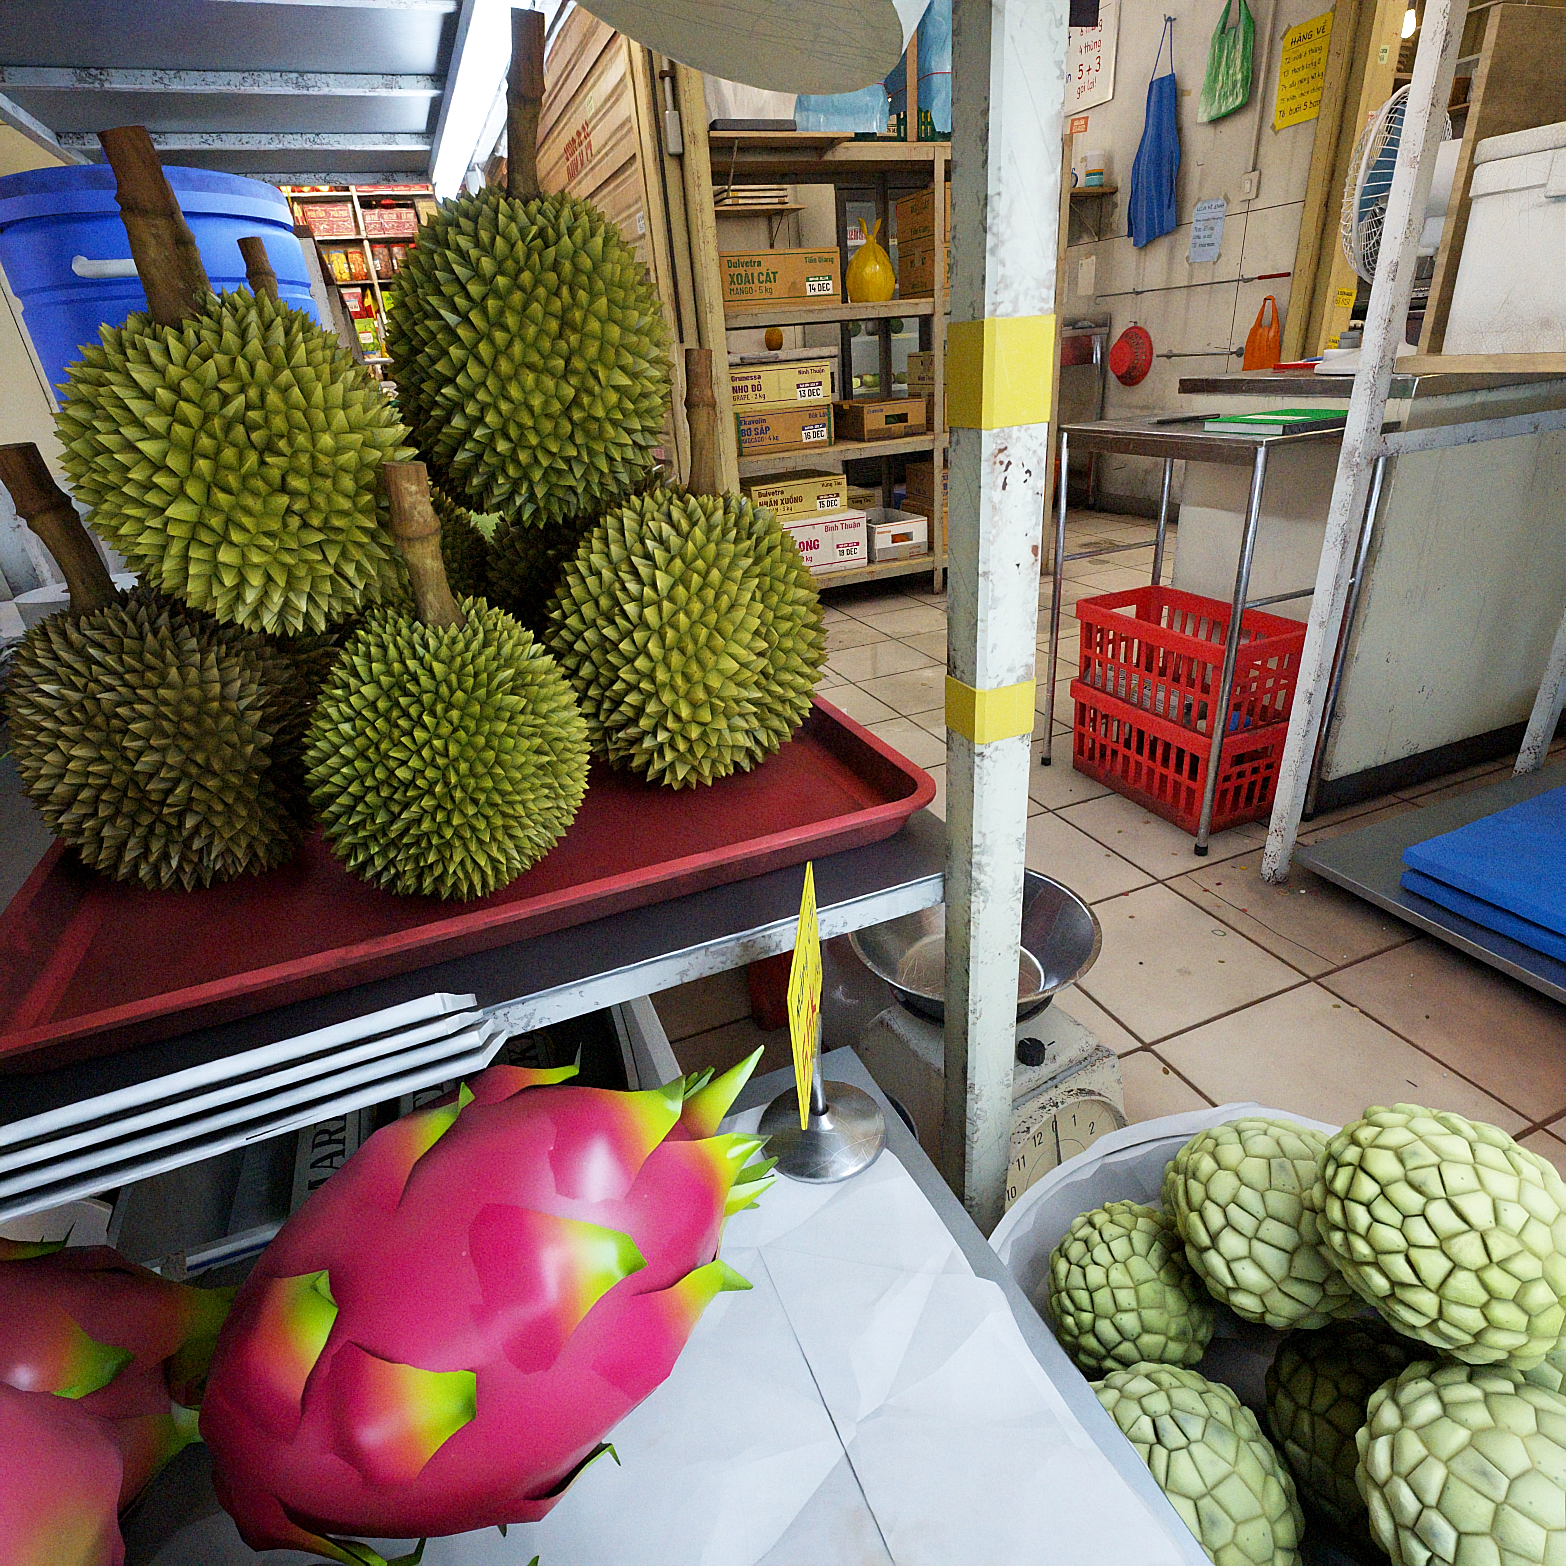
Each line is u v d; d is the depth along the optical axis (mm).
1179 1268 385
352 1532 193
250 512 363
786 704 522
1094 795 1833
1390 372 1162
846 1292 317
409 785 390
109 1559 172
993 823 415
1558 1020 1178
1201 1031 1207
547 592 637
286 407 363
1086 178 4084
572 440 489
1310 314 3328
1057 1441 269
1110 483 4550
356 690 385
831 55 221
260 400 358
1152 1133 494
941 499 3207
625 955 412
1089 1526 250
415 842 403
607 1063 762
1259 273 3537
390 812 396
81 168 794
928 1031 882
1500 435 1288
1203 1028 1212
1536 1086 1084
